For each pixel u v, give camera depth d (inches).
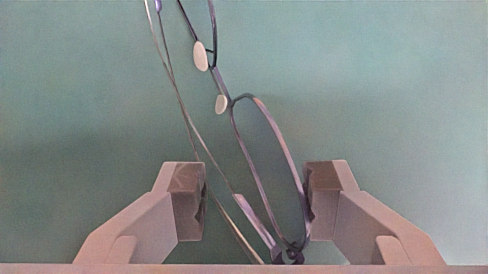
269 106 5.20
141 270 2.20
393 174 4.97
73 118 5.24
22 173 5.10
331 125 5.12
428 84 5.21
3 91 5.35
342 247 3.54
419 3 5.46
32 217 4.98
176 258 4.82
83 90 5.32
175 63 5.37
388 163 5.00
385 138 5.07
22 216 4.98
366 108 5.16
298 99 5.21
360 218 3.15
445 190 4.91
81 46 5.46
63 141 5.18
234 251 4.82
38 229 4.94
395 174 4.97
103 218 4.95
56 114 5.26
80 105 5.28
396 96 5.18
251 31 5.44
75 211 4.98
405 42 5.34
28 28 5.54
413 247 2.63
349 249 3.43
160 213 3.38
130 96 5.29
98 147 5.15
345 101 5.19
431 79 5.22
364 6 5.47
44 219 4.97
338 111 5.16
